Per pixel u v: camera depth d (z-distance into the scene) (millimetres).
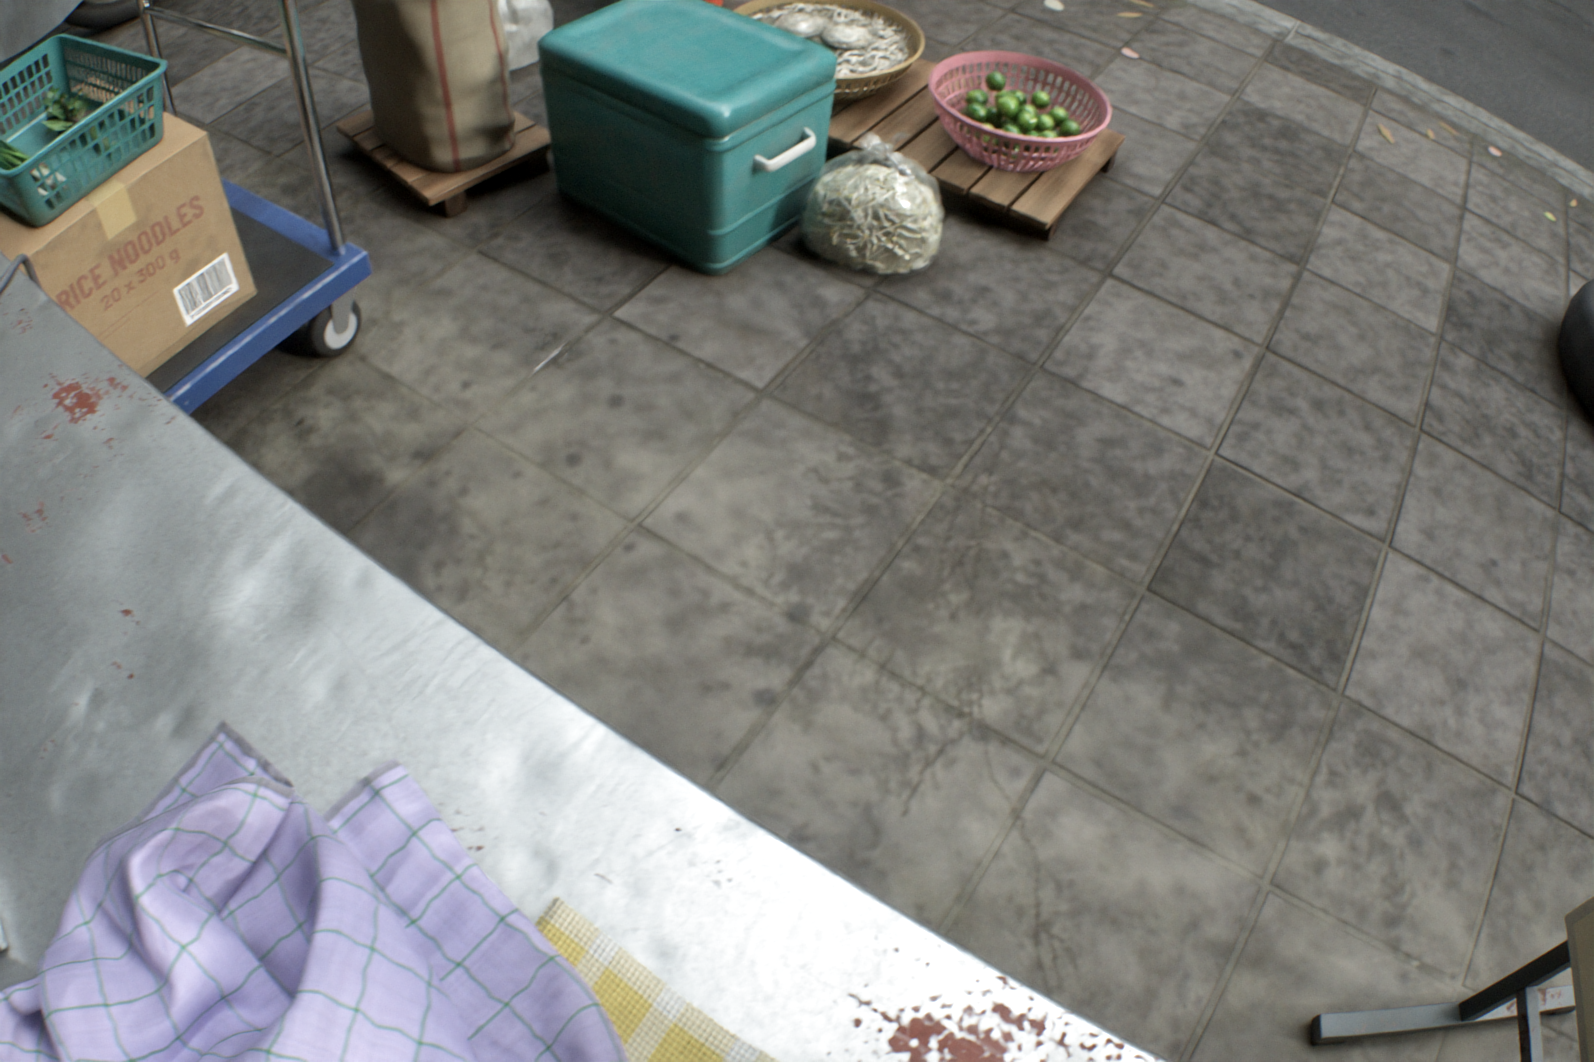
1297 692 1281
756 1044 310
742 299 1698
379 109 1817
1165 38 2457
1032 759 1218
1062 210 1828
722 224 1649
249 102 2107
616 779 366
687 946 329
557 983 306
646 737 1212
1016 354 1650
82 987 266
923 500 1452
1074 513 1453
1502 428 1623
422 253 1752
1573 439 1623
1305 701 1270
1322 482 1513
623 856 348
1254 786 1197
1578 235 2102
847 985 323
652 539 1395
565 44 1613
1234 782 1200
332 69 2194
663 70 1565
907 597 1351
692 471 1467
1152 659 1307
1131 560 1406
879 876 1120
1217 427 1572
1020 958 1063
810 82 1602
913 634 1315
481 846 347
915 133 1943
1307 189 2048
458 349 1603
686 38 1639
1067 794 1187
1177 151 2087
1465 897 1095
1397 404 1637
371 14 1632
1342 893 1107
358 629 398
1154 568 1401
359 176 1903
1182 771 1209
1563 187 2251
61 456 446
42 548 411
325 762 361
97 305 1179
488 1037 301
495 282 1707
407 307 1663
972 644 1309
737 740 1216
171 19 1344
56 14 2140
